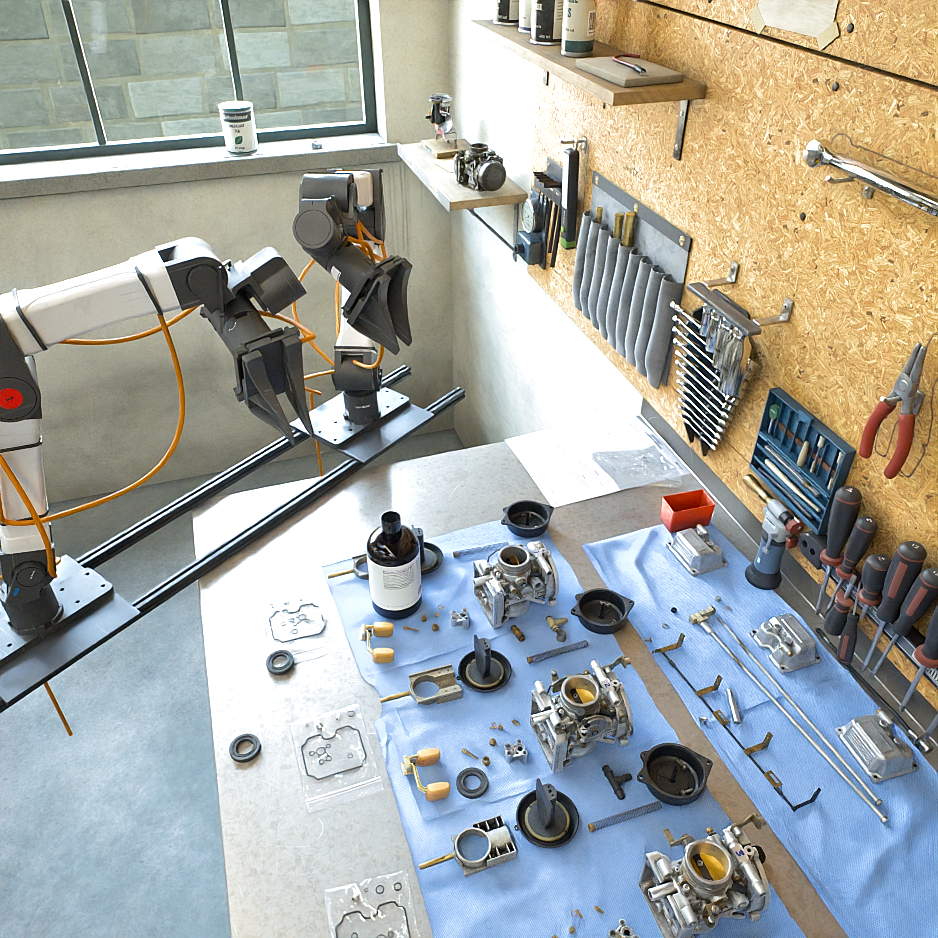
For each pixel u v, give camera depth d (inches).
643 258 56.09
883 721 39.64
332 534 52.37
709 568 49.61
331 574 48.80
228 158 91.64
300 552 51.02
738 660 43.89
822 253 40.35
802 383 43.64
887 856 35.61
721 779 38.65
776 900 34.17
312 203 43.70
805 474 43.78
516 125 78.25
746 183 44.91
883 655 40.18
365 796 37.88
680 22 47.85
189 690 85.66
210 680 43.14
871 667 43.67
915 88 33.45
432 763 38.98
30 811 74.84
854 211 37.85
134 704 84.23
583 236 63.25
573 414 78.47
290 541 51.82
